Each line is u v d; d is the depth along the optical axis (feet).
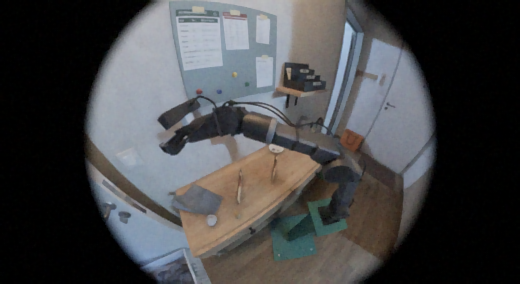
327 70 2.850
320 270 2.044
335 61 2.896
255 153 2.554
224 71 1.334
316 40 1.991
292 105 2.632
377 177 4.373
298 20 1.489
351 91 5.435
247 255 2.565
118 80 0.654
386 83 3.716
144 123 1.029
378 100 4.367
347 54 4.399
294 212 3.664
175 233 1.538
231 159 2.281
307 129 2.945
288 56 1.824
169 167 1.497
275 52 1.604
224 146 2.007
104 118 0.680
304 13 1.455
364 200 3.610
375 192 3.782
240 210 1.540
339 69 5.132
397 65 2.926
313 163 2.264
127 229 0.896
